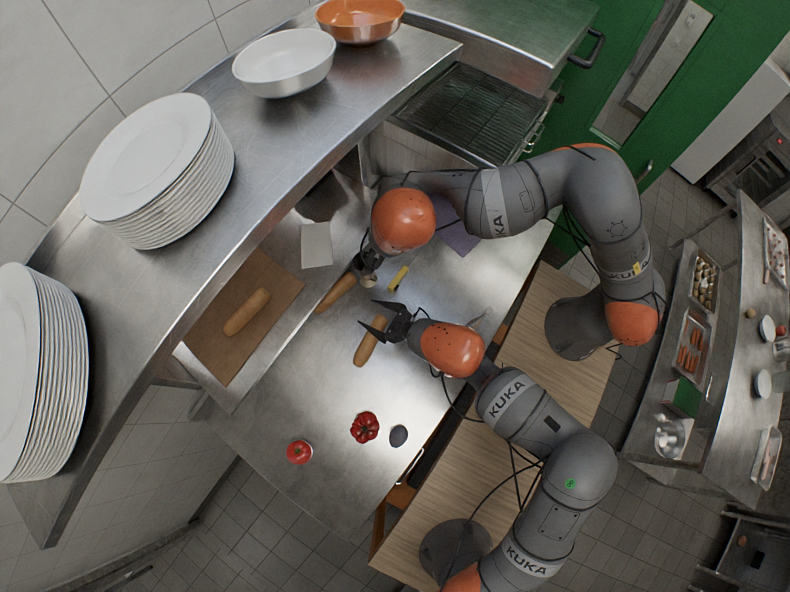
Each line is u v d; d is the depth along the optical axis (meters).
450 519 0.839
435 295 1.140
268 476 0.908
